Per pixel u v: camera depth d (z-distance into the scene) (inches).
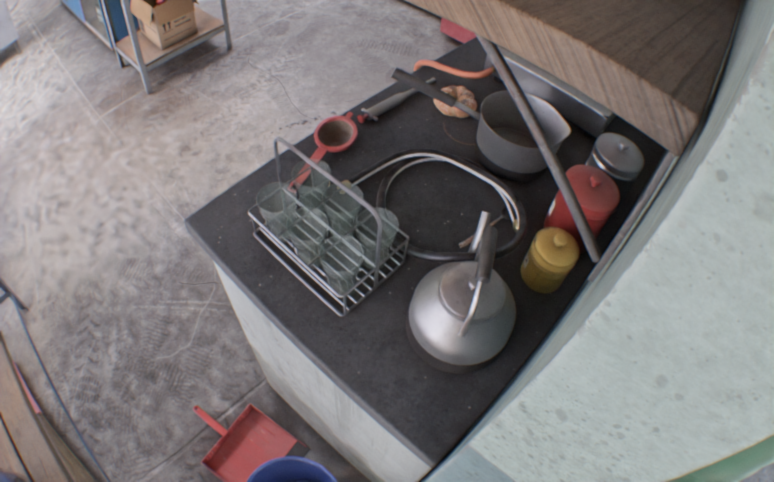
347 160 34.42
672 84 6.34
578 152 36.42
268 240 29.99
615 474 8.61
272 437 51.29
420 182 33.47
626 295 5.90
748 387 4.81
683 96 6.17
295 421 52.86
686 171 5.35
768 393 4.54
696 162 4.61
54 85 91.53
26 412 33.04
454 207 32.28
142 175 74.74
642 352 6.20
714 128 4.40
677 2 8.83
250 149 78.99
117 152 78.10
